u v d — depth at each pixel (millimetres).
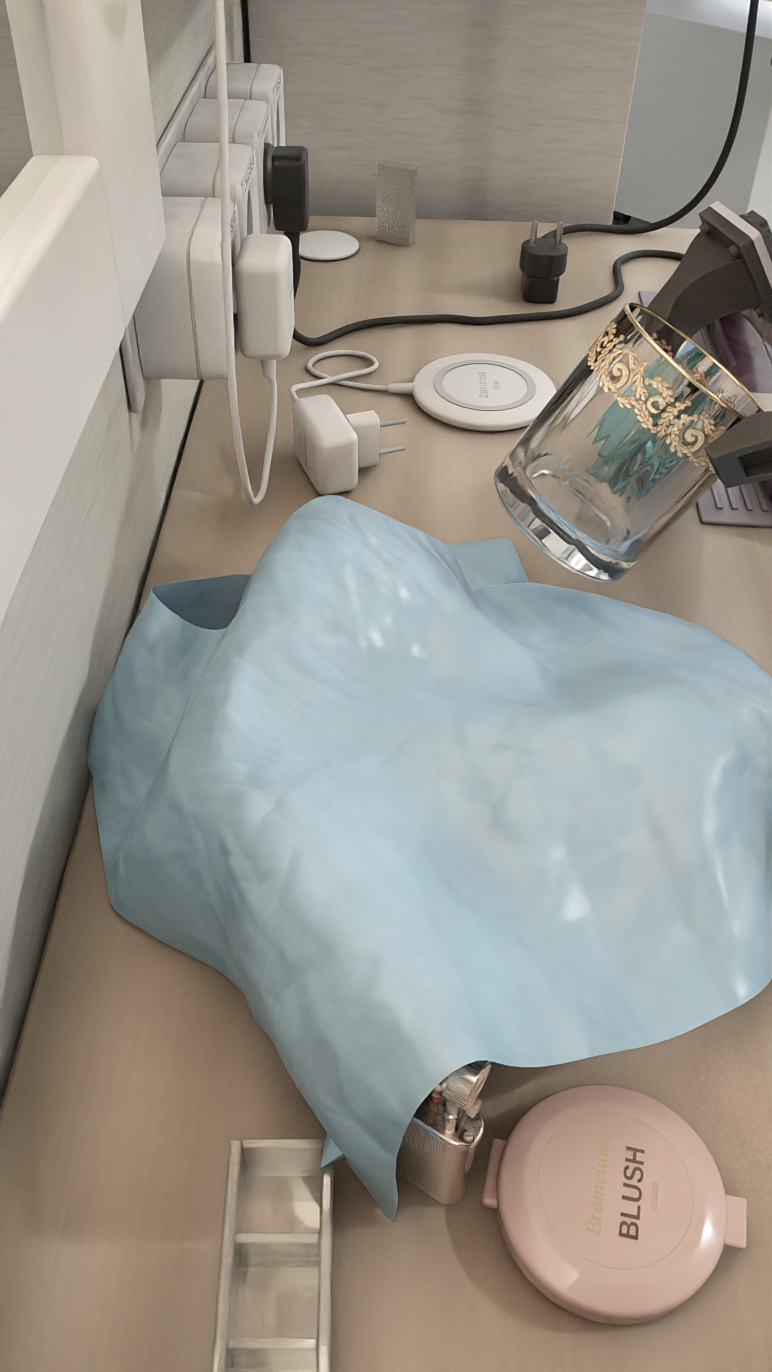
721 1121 371
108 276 362
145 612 477
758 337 755
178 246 502
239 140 624
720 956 349
